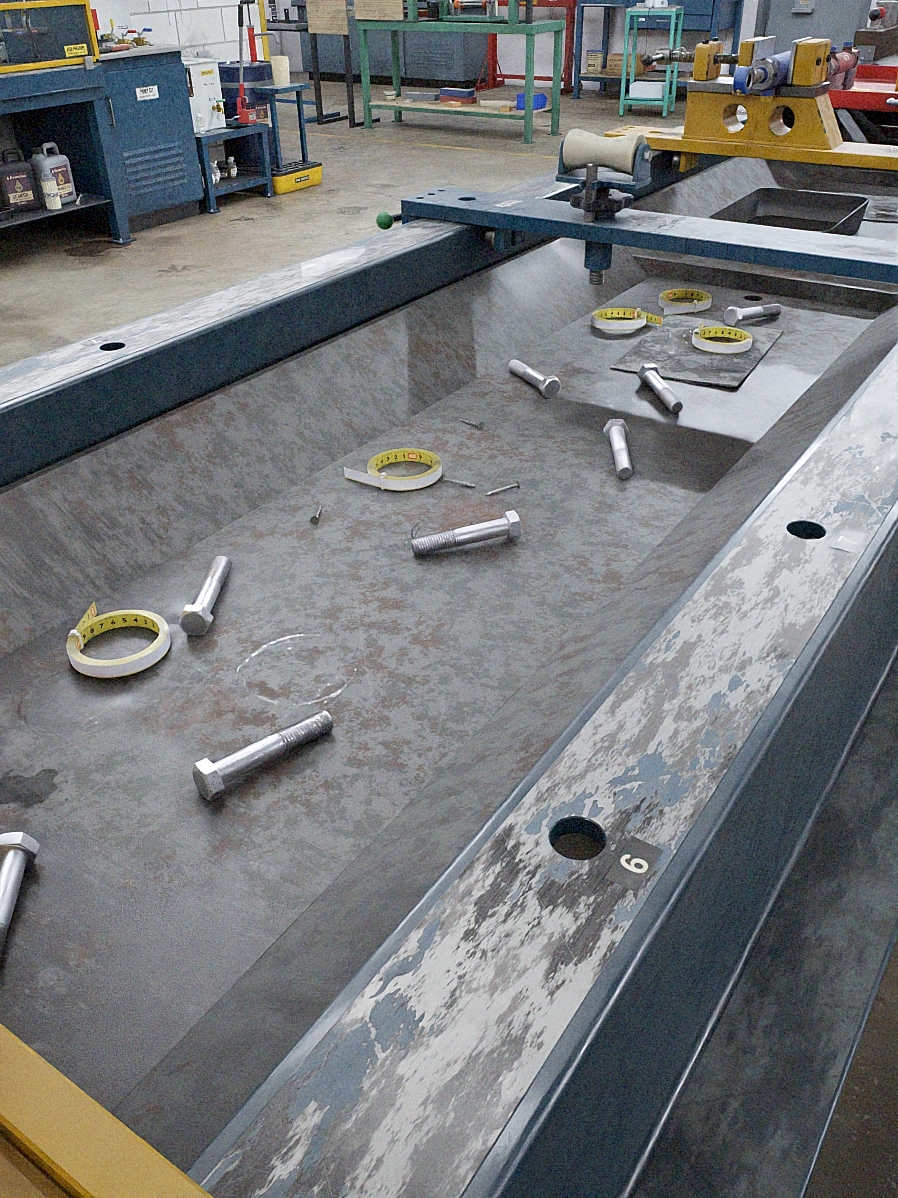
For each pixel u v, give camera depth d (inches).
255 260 198.00
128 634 34.77
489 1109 14.36
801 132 71.77
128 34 218.45
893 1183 50.16
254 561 38.70
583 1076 15.30
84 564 37.11
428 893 17.67
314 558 38.80
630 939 16.77
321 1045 15.24
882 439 32.89
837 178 94.52
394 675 32.54
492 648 33.67
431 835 24.87
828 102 72.12
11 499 37.10
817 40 69.97
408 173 268.35
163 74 211.68
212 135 226.21
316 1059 15.05
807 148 71.88
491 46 405.51
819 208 80.37
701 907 19.62
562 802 19.41
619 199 54.37
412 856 24.31
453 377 53.37
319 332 50.06
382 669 32.82
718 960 23.87
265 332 46.87
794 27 359.46
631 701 21.92
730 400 51.06
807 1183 21.86
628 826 18.86
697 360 55.50
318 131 330.41
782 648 23.43
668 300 63.45
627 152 52.47
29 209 198.64
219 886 25.40
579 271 65.51
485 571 37.76
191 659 33.48
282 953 23.17
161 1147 18.34
